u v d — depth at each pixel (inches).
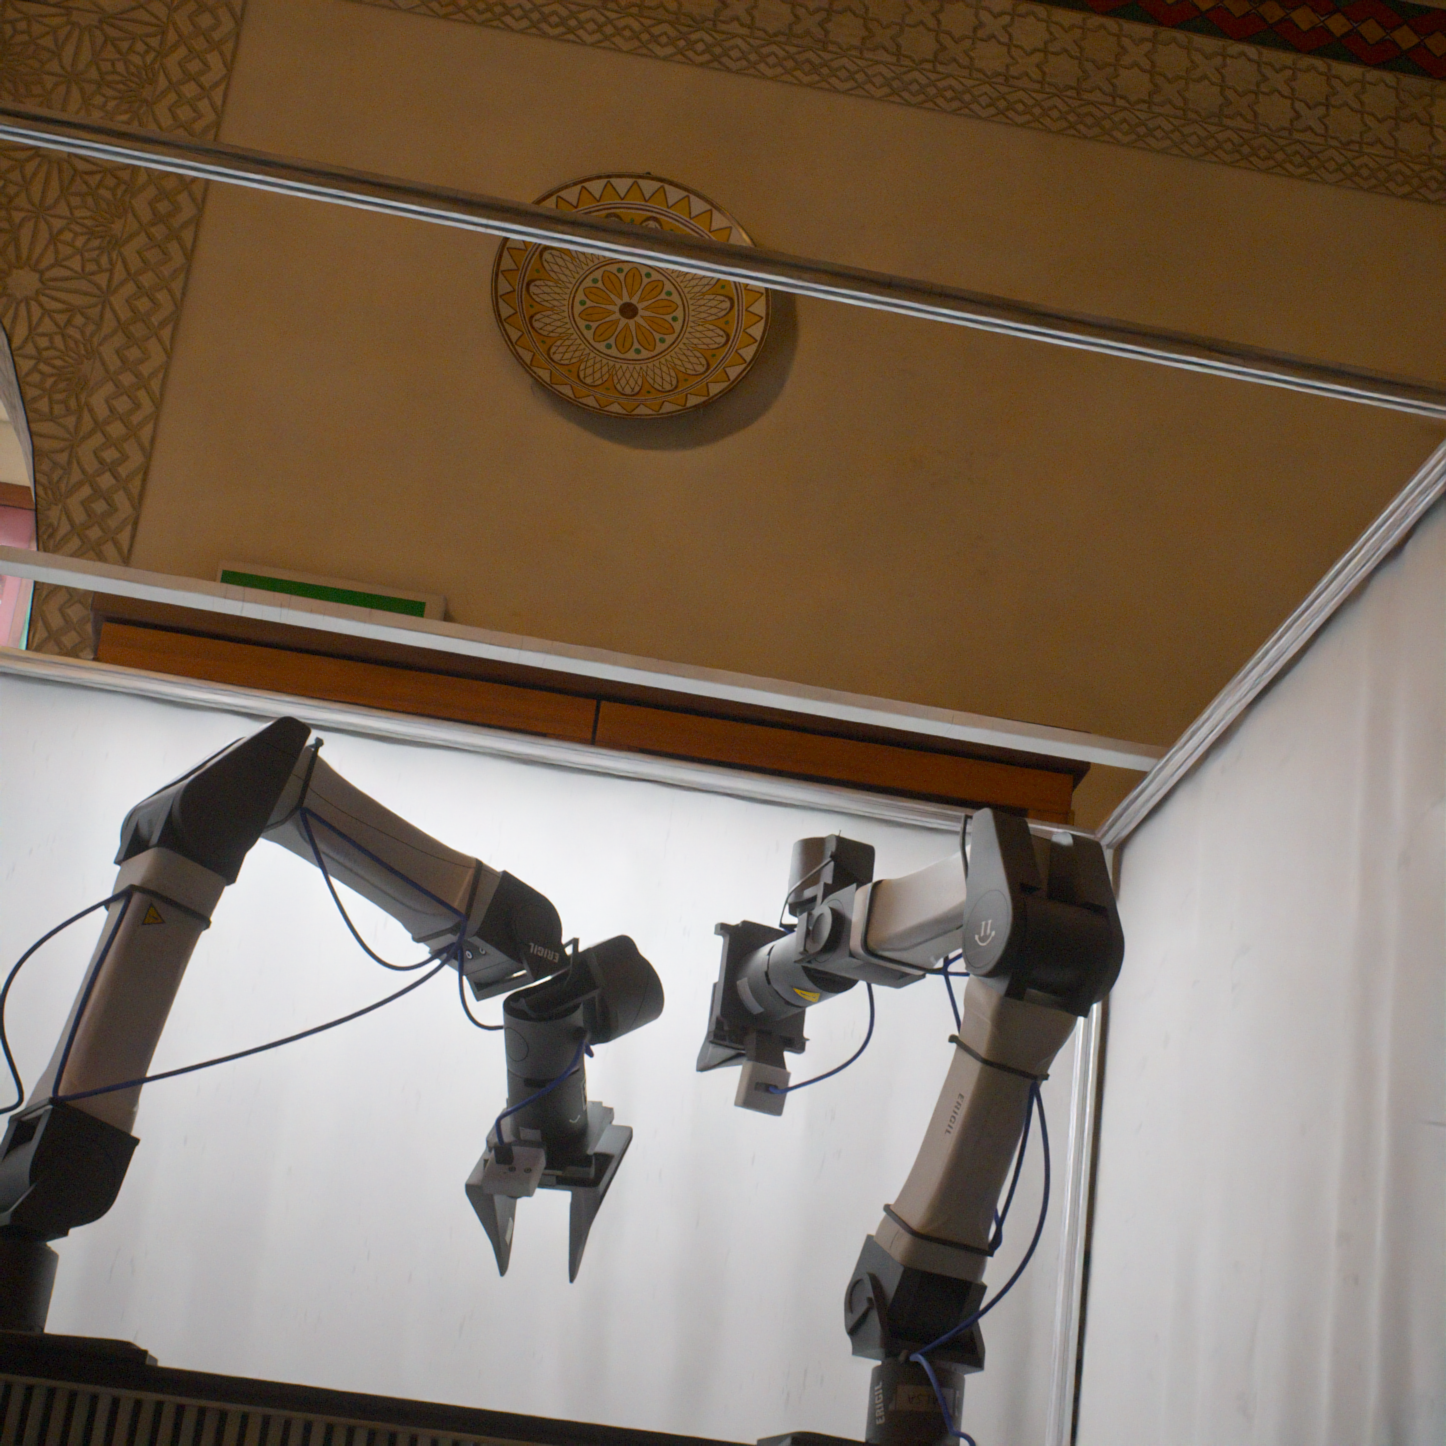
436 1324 119.01
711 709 141.67
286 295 156.34
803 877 95.19
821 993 94.07
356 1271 119.27
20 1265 78.22
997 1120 83.30
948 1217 83.31
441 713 139.66
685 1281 121.52
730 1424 120.20
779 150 164.77
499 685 140.67
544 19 164.89
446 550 152.91
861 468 158.79
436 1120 121.74
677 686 121.19
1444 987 92.51
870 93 166.98
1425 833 95.96
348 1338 118.32
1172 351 92.19
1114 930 83.92
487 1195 90.93
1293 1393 98.75
